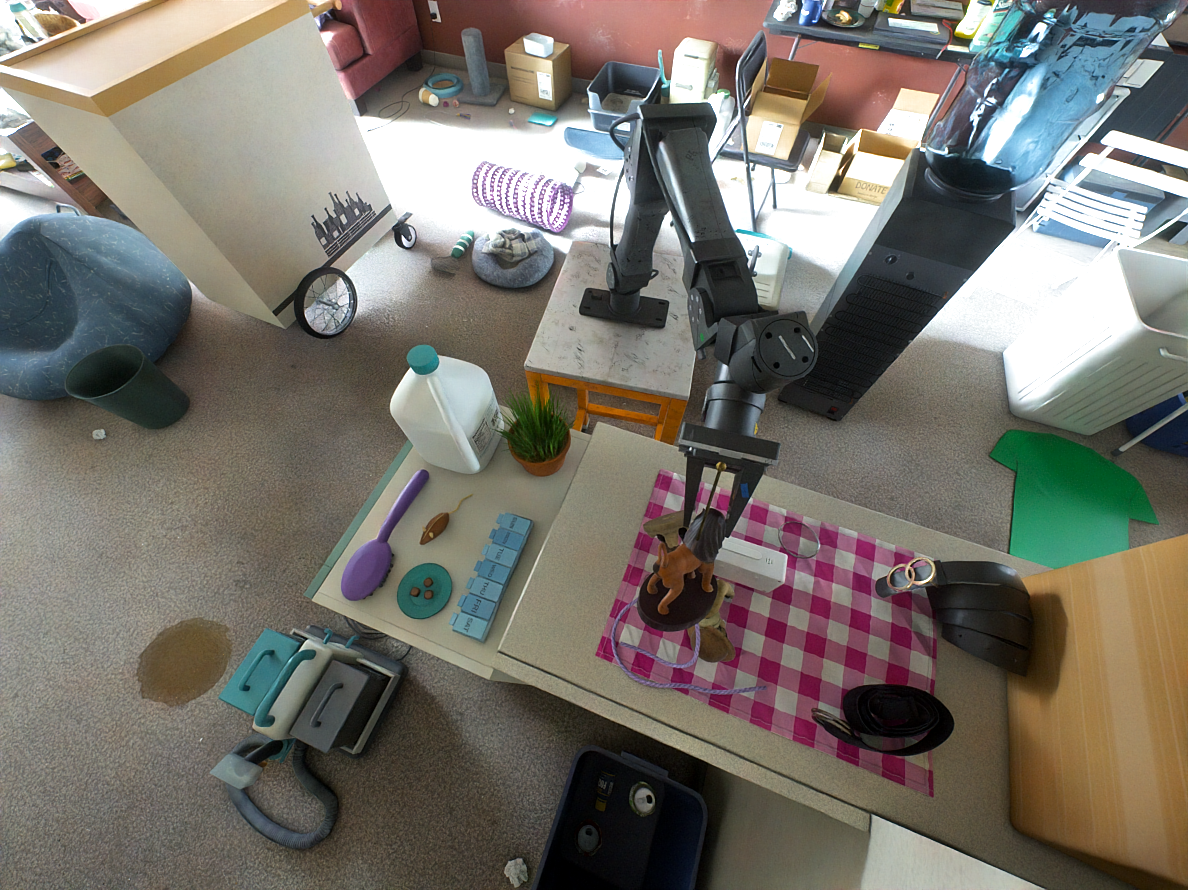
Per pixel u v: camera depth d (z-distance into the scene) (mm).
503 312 2197
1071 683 524
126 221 2523
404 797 1260
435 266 2359
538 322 2166
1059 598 578
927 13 2213
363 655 1371
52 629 1468
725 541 627
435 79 3333
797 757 564
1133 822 422
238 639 1458
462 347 2084
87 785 1267
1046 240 2511
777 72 2081
